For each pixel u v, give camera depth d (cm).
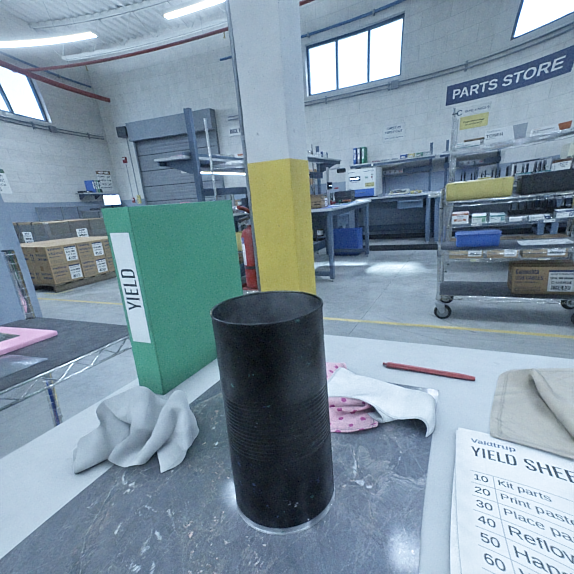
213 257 69.4
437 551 32.1
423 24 659.3
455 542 32.4
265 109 150.7
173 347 60.9
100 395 219.4
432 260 519.3
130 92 937.2
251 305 38.1
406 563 31.1
